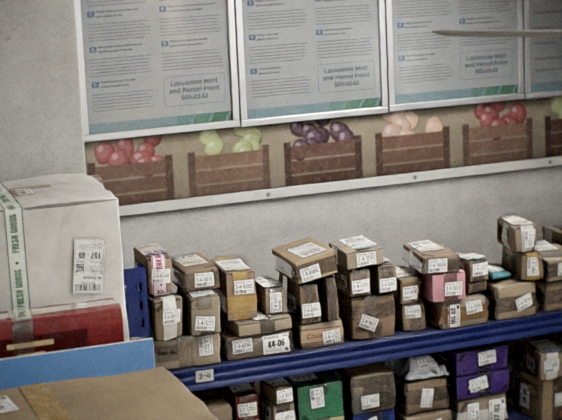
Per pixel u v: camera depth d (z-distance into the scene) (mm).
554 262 4194
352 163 4402
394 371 4212
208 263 3902
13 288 3182
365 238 4114
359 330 4041
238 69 4191
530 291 4186
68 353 2960
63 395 2203
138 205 4185
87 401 2172
